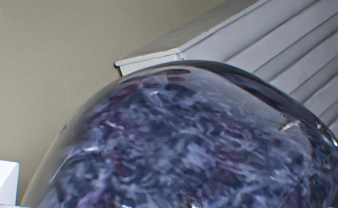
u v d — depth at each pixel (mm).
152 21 740
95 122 157
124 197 145
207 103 164
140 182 147
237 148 157
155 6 746
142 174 148
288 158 159
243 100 169
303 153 161
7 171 146
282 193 153
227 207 147
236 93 170
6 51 605
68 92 649
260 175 154
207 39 623
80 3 671
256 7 679
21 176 603
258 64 663
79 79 660
